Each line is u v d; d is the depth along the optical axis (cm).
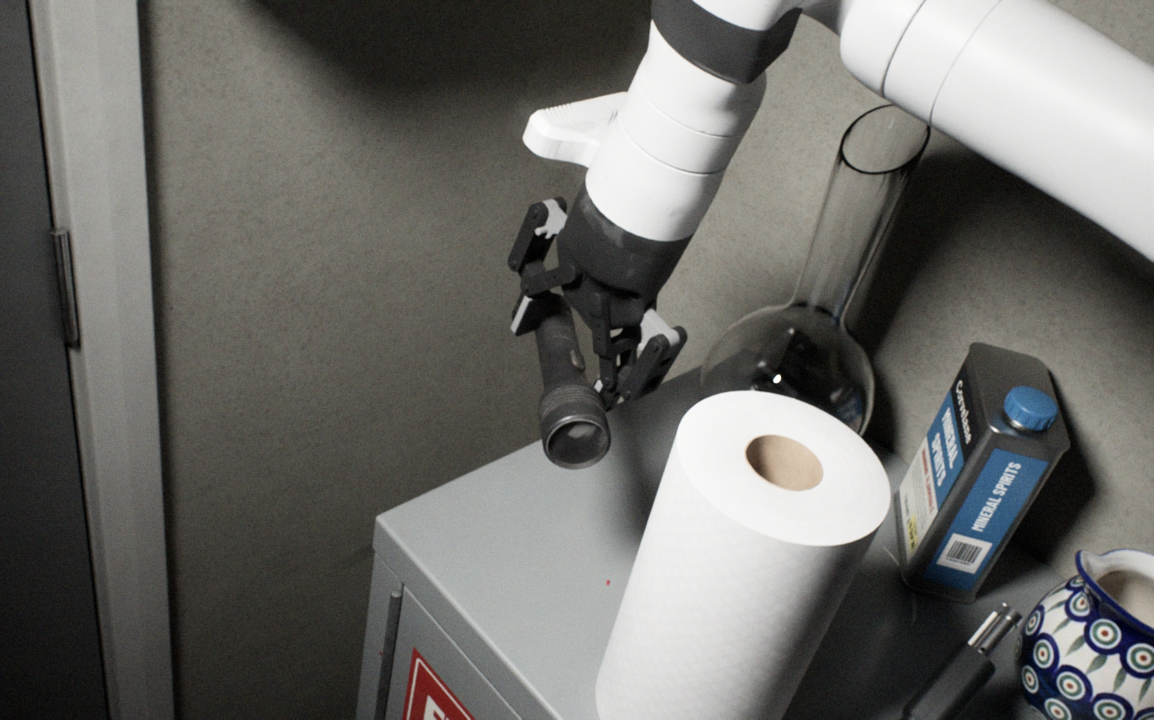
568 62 96.4
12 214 69.1
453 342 107.6
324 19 76.6
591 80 99.8
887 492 60.3
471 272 103.4
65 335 75.8
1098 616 73.1
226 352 87.8
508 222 103.1
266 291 87.1
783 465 63.5
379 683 90.2
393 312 99.0
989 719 78.1
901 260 95.2
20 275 71.8
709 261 112.1
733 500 57.4
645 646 65.1
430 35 83.9
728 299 111.6
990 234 88.3
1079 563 72.7
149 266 76.4
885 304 97.7
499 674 75.6
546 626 77.4
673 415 99.4
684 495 58.9
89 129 67.8
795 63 97.4
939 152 89.5
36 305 73.9
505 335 113.0
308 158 82.5
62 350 77.3
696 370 105.7
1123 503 86.6
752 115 58.3
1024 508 80.6
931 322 94.7
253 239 83.2
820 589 58.5
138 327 78.7
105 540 88.9
